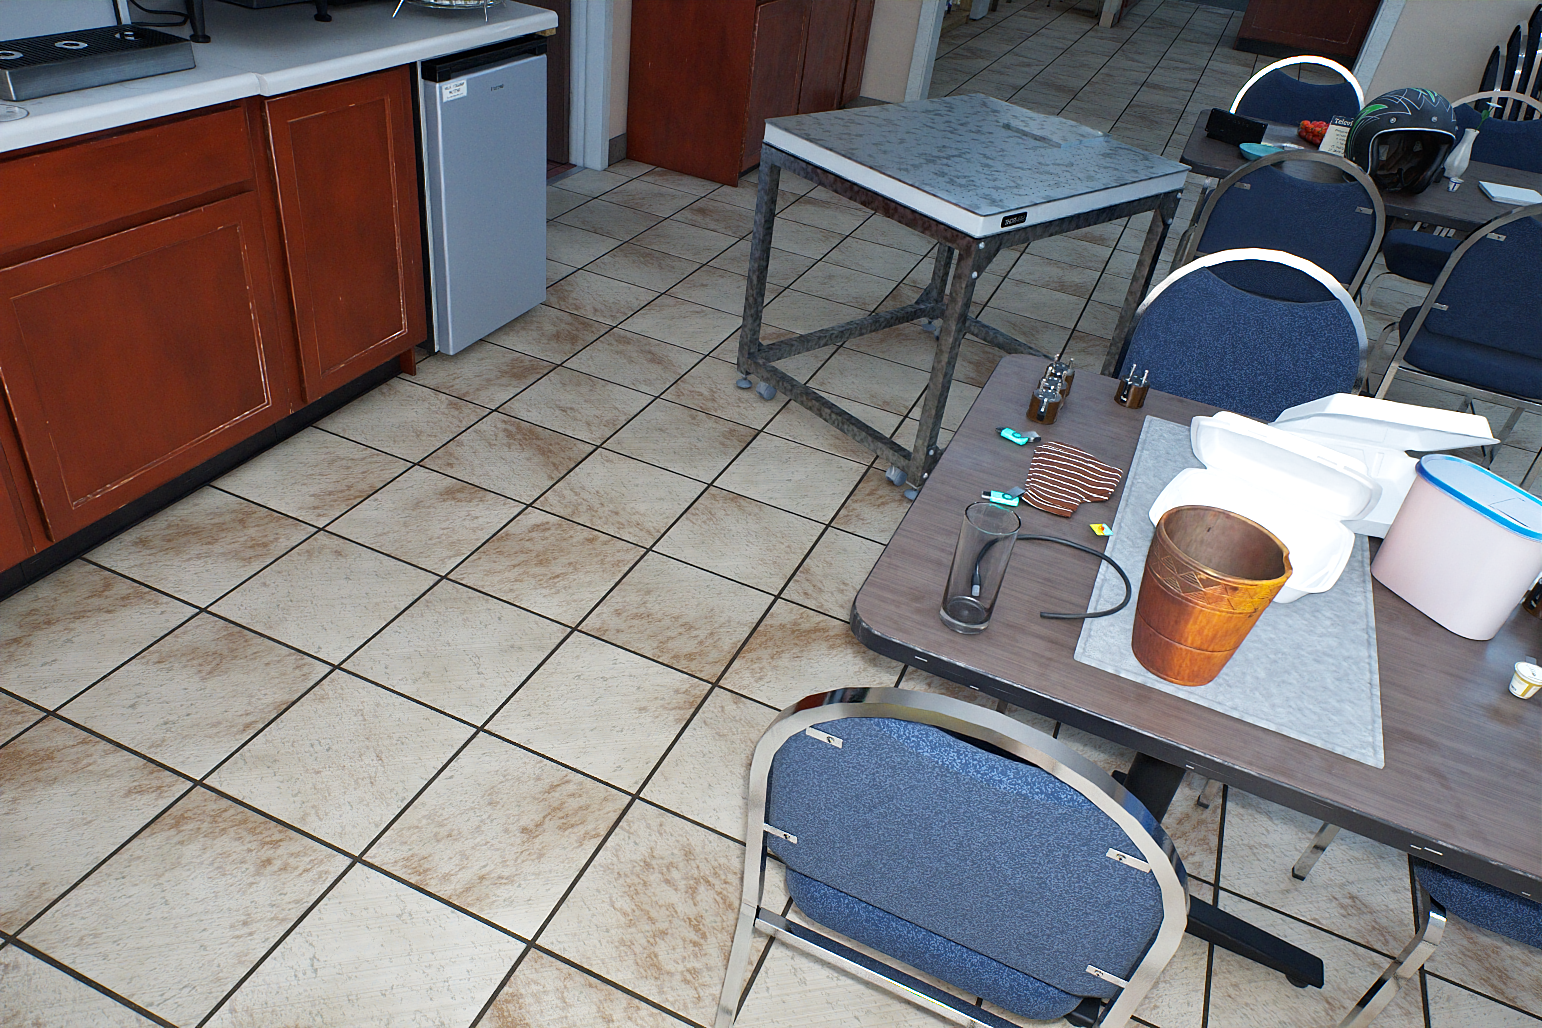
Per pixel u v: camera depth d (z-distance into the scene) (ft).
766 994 5.571
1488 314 9.266
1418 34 16.121
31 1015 5.089
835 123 9.592
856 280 13.538
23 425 6.685
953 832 3.502
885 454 9.555
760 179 9.701
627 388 10.585
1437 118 9.746
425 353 10.673
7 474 6.766
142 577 7.571
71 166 6.446
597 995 5.459
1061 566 4.680
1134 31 30.850
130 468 7.528
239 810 6.108
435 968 5.477
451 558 8.129
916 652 4.140
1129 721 3.934
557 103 15.326
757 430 10.235
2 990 5.169
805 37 16.343
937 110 10.391
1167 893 3.162
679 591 8.129
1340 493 4.889
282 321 8.436
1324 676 4.259
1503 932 4.761
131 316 7.154
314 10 8.948
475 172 9.862
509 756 6.640
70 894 5.592
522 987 5.449
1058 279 14.384
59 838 5.845
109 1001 5.175
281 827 6.047
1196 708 4.036
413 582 7.856
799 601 8.202
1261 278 9.767
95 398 7.104
